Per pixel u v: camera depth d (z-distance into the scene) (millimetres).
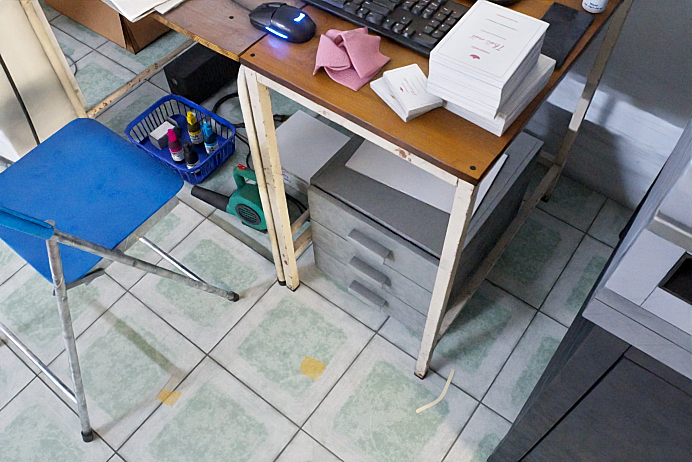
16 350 1439
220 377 1396
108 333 1465
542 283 1533
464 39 765
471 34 771
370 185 1241
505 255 1584
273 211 1254
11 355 1431
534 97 855
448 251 933
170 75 1844
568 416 867
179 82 1838
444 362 1411
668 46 1279
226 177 1756
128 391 1377
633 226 691
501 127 798
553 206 1678
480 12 799
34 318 1491
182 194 1721
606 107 1491
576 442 909
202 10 993
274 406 1354
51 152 1230
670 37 1262
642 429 763
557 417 892
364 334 1457
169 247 1613
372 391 1372
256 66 906
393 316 1429
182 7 999
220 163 1769
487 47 755
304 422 1333
